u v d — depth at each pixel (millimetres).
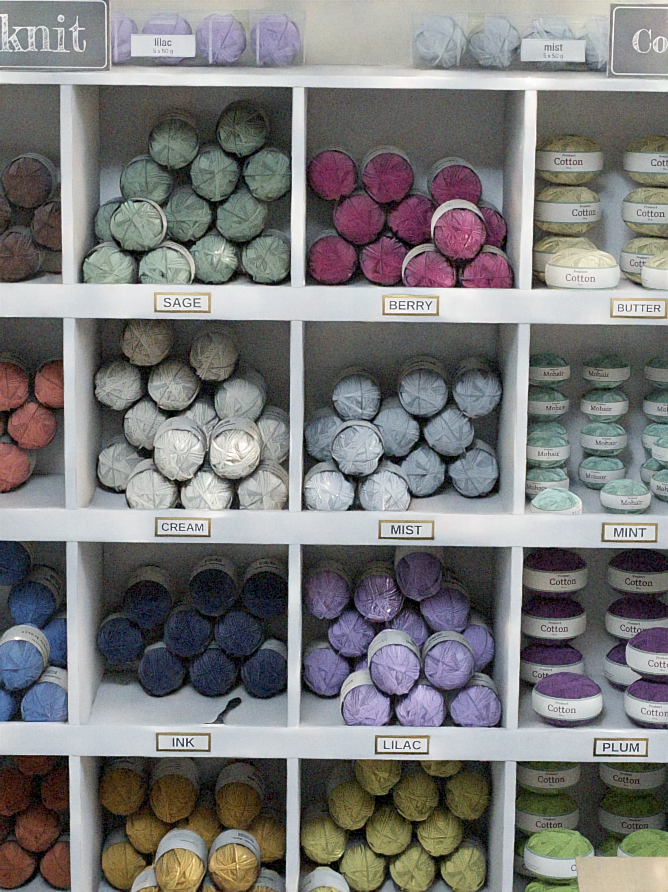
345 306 3055
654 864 2123
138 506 3146
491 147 3362
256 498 3141
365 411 3287
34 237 3254
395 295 3051
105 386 3274
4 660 3193
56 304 3056
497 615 3377
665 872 2114
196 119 3355
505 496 3251
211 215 3267
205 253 3242
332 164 3215
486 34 3154
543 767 3445
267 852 3431
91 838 3363
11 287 3051
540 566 3389
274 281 3278
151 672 3373
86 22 3001
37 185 3221
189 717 3314
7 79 2993
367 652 3420
